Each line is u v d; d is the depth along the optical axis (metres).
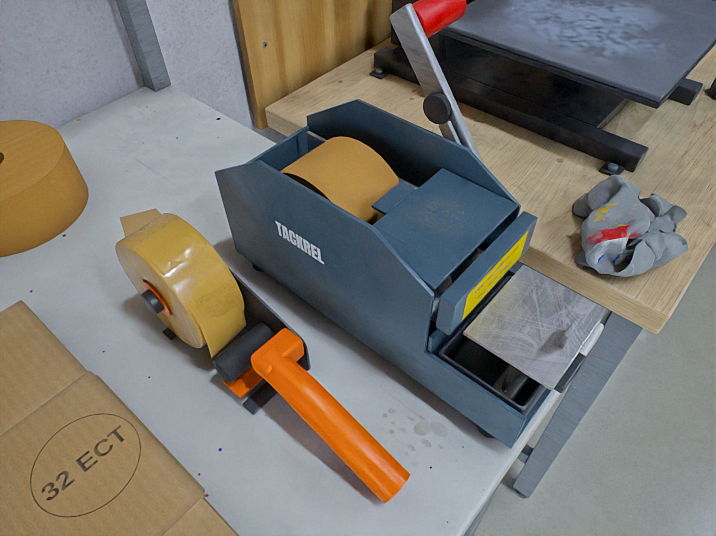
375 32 1.170
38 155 0.589
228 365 0.437
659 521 1.233
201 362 0.490
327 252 0.429
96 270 0.568
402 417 0.451
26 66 0.703
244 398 0.465
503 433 0.410
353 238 0.390
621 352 0.777
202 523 0.378
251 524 0.396
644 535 1.214
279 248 0.486
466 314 0.393
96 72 0.777
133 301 0.539
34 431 0.426
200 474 0.421
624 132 0.928
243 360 0.444
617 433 1.376
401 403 0.460
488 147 0.904
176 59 0.866
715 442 1.357
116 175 0.676
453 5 0.426
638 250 0.669
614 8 0.909
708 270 1.742
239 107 1.018
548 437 1.039
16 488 0.395
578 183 0.838
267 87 1.007
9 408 0.440
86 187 0.652
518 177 0.850
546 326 0.397
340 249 0.412
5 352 0.476
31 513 0.383
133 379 0.479
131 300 0.540
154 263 0.406
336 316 0.490
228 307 0.441
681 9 0.903
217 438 0.441
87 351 0.500
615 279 0.705
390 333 0.438
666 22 0.871
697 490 1.278
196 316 0.418
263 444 0.437
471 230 0.402
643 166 0.864
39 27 0.692
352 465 0.391
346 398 0.464
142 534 0.373
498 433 0.415
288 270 0.502
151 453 0.412
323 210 0.395
